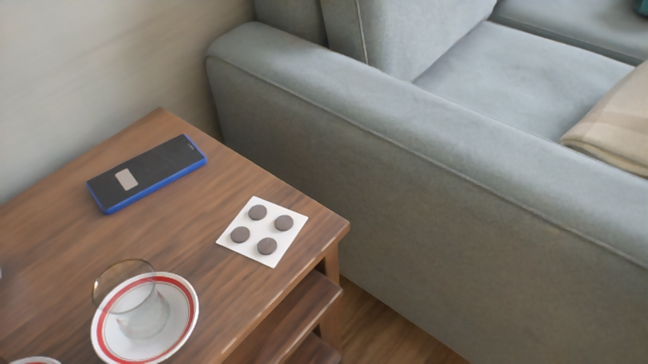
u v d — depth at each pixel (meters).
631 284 0.540
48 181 0.693
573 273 0.579
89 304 0.554
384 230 0.801
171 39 0.853
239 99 0.858
